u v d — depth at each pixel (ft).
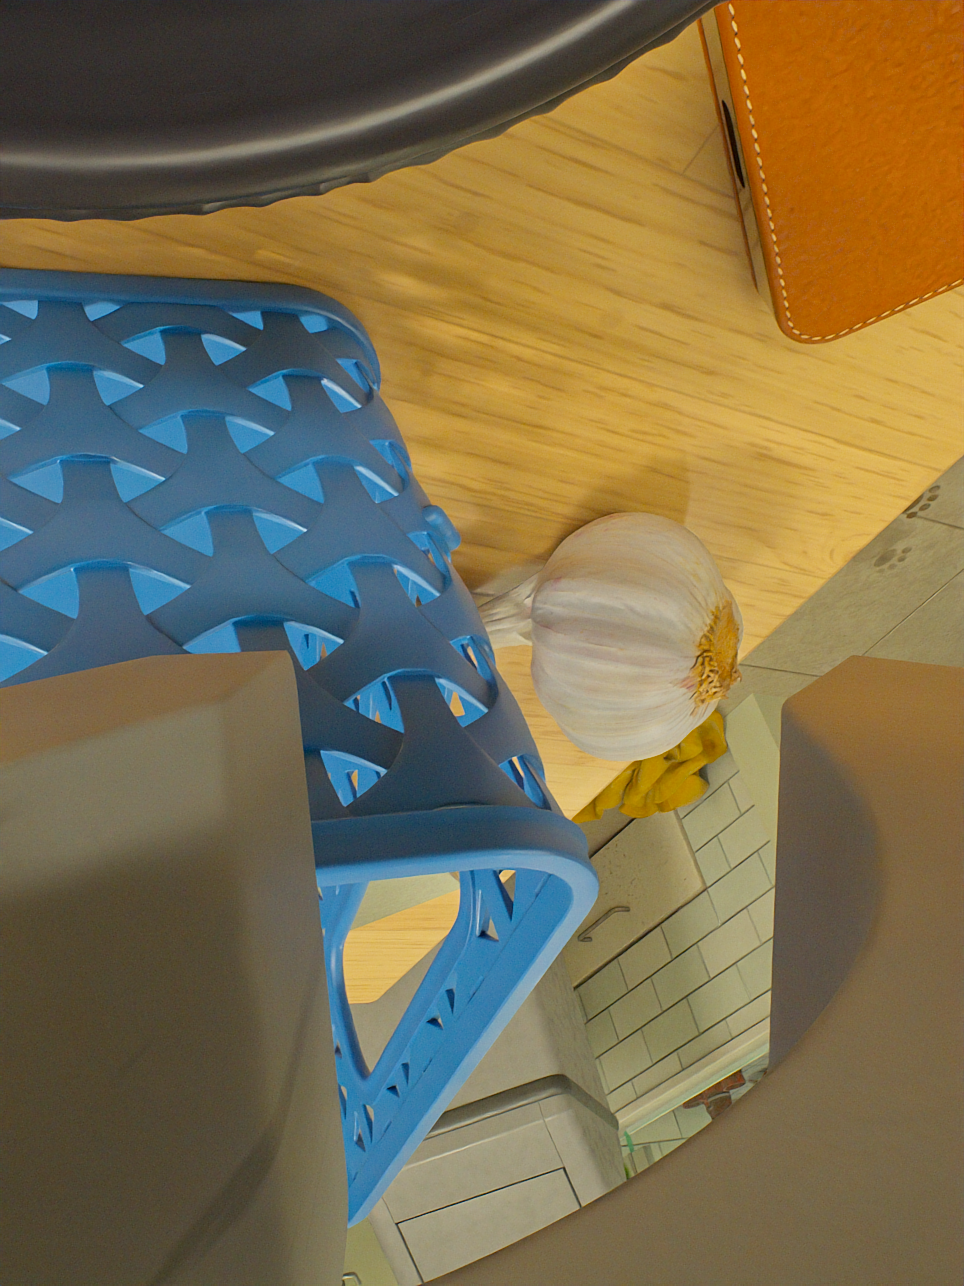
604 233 0.723
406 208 0.677
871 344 0.855
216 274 0.682
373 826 0.469
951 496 6.289
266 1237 0.291
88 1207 0.230
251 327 0.672
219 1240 0.272
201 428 0.605
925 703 0.242
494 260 0.720
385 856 0.462
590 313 0.770
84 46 0.226
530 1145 5.794
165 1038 0.247
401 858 0.463
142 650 0.502
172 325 0.651
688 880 7.920
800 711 0.227
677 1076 7.763
